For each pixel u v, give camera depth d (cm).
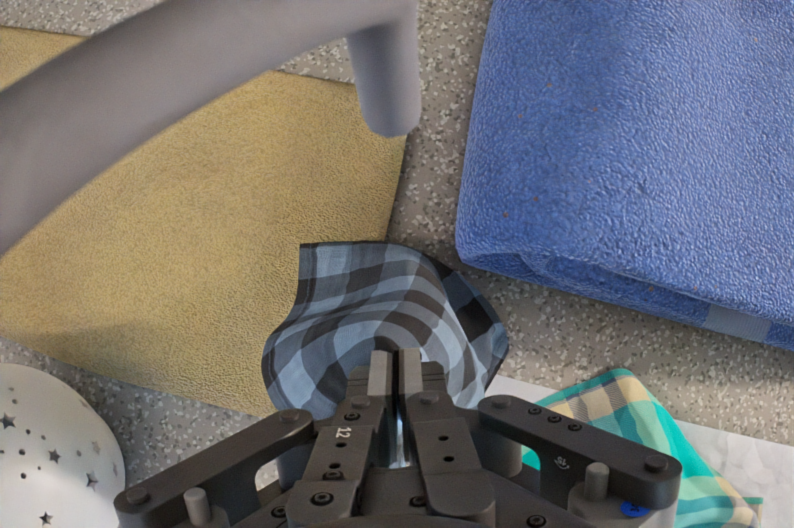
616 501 13.1
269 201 36.7
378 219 36.5
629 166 31.1
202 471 14.5
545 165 32.0
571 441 14.4
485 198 33.3
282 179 36.9
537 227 31.5
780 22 34.8
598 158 31.3
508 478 16.6
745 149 33.2
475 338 35.2
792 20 34.8
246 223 36.4
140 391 35.7
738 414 36.5
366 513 12.7
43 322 35.0
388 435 18.0
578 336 37.0
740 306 31.6
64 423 26.4
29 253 35.6
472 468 12.9
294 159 37.0
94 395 35.5
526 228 31.7
